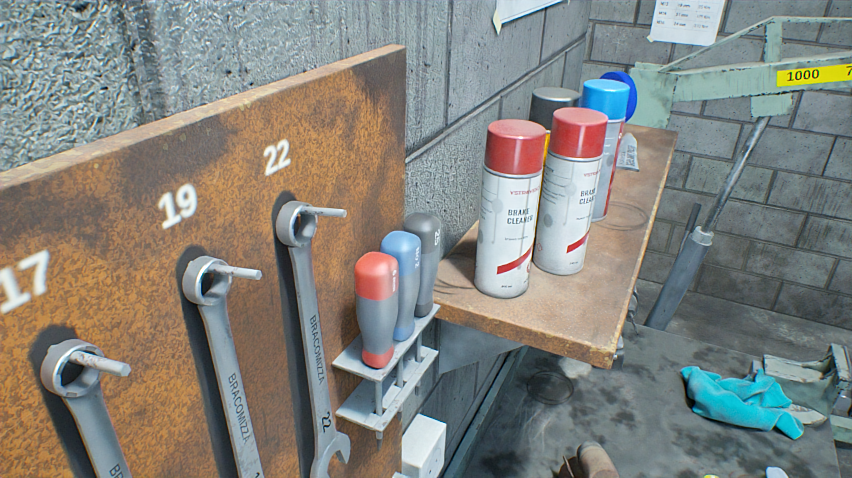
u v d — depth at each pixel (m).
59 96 0.260
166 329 0.327
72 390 0.263
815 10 2.541
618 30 2.920
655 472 1.119
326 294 0.482
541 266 0.751
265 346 0.419
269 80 0.386
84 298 0.274
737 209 3.037
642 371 1.375
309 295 0.426
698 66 2.834
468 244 0.808
